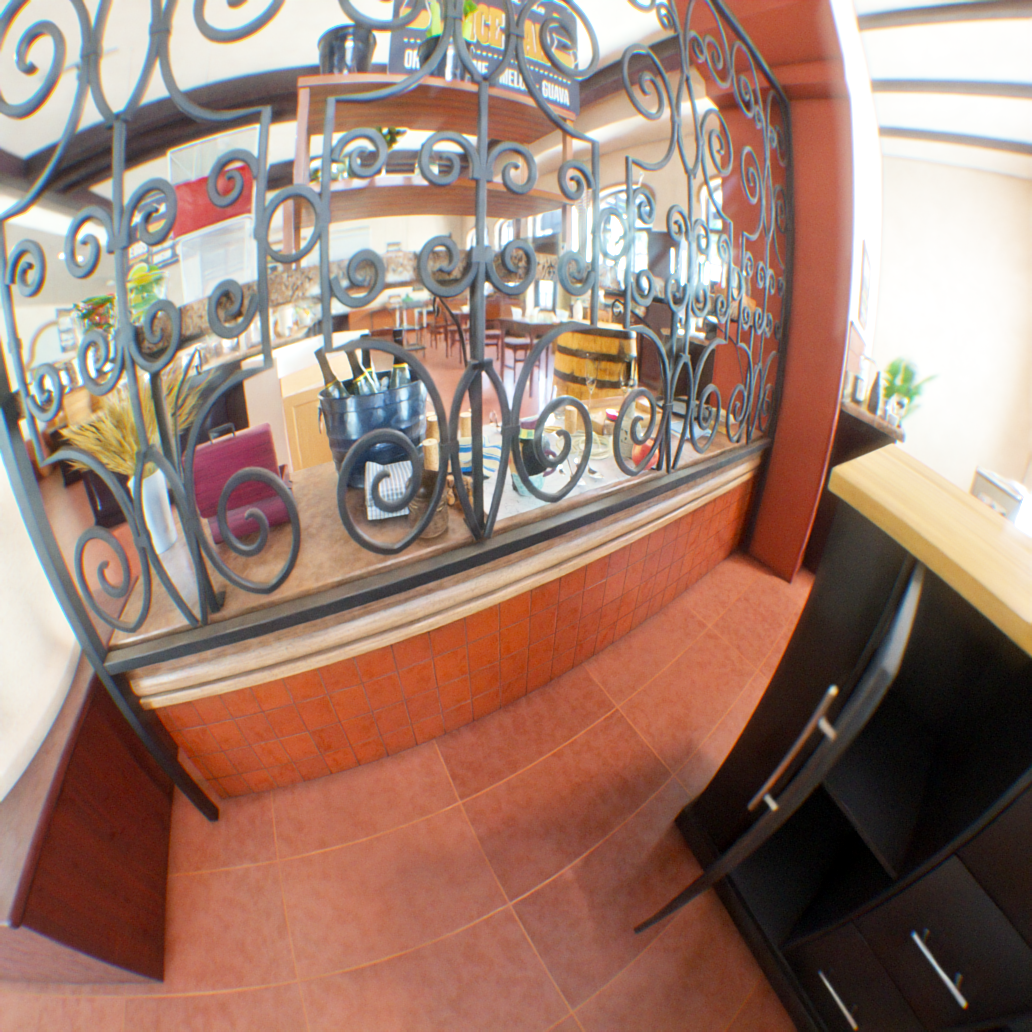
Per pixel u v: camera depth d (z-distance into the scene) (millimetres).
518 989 461
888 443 1078
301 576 692
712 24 777
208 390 2180
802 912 396
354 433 942
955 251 1032
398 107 527
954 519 255
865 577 340
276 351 2143
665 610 1535
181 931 323
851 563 367
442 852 757
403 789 902
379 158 437
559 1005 423
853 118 686
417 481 688
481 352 664
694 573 1624
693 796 841
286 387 1769
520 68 467
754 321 1159
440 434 683
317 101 413
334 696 811
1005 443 923
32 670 242
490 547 824
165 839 480
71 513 1928
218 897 453
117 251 236
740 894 507
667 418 1021
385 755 978
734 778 608
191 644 500
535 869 727
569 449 854
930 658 361
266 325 447
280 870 596
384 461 1006
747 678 1168
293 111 2963
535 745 1055
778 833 599
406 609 821
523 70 468
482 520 847
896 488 340
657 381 5045
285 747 775
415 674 925
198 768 624
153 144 1803
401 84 392
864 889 241
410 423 1024
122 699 402
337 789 857
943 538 217
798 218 1102
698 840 678
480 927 592
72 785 233
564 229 738
